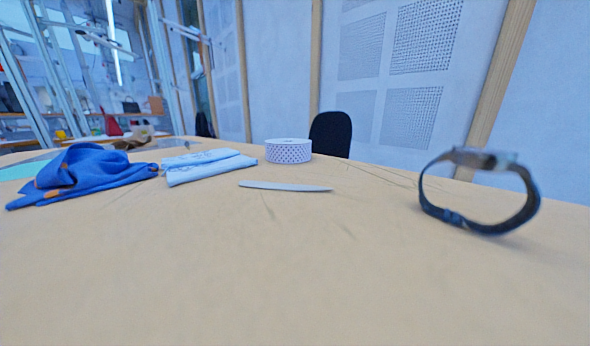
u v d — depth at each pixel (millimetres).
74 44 2403
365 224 136
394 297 76
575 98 709
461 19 936
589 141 708
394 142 1440
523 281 78
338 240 118
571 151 761
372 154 1609
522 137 889
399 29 1185
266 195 190
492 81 873
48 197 155
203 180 236
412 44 1151
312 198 184
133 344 55
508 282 79
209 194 189
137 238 111
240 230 127
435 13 1019
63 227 118
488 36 877
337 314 70
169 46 4791
